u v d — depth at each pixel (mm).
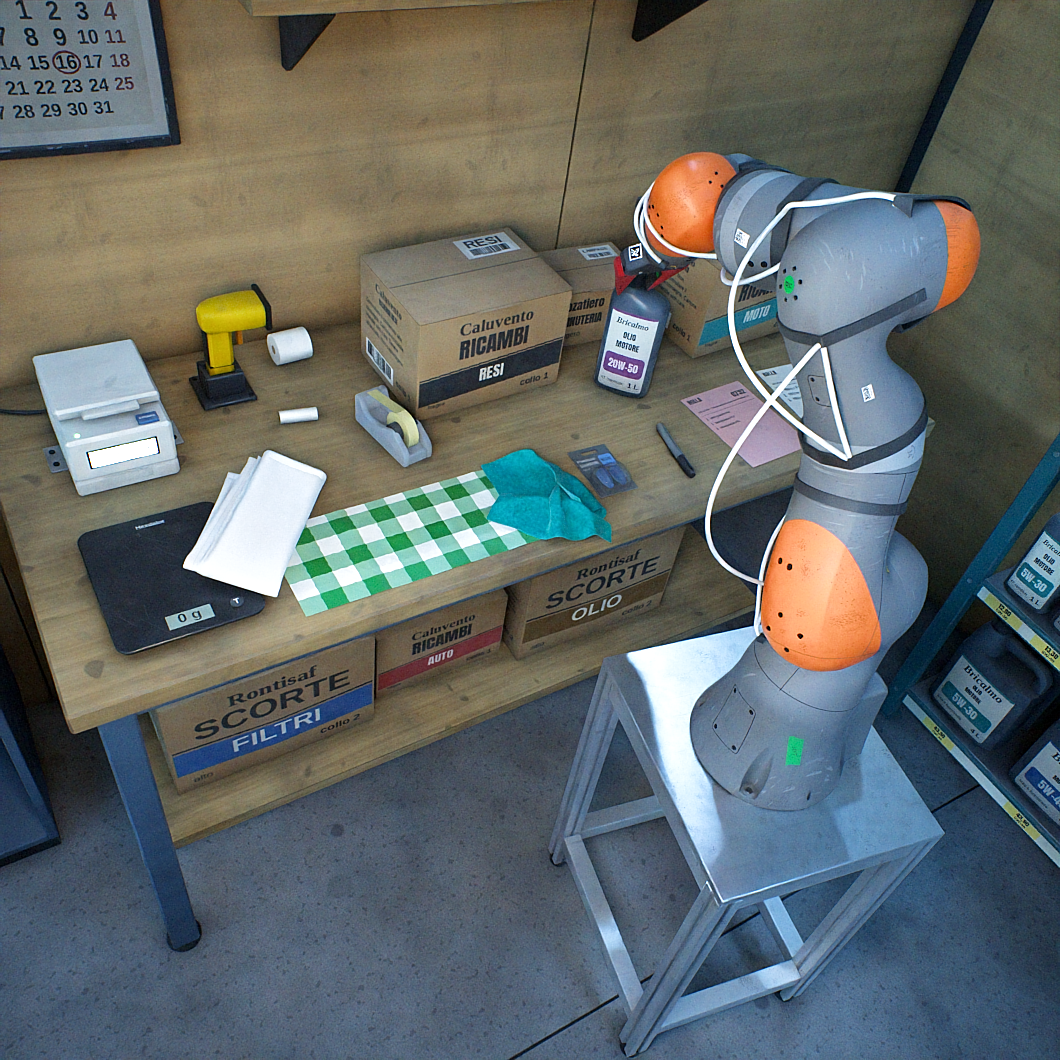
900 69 2201
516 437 1708
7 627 1987
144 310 1667
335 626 1373
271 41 1478
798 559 1170
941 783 2347
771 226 1101
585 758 1762
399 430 1602
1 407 1591
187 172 1546
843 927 1679
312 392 1720
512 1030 1839
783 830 1422
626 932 1995
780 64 2012
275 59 1498
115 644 1283
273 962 1868
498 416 1742
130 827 2016
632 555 2120
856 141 2287
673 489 1666
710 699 1493
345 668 1855
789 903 2085
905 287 996
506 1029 1839
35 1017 1760
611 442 1732
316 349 1808
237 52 1464
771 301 1964
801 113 2136
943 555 2680
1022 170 2188
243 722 1807
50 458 1522
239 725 1807
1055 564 1957
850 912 1651
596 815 2014
